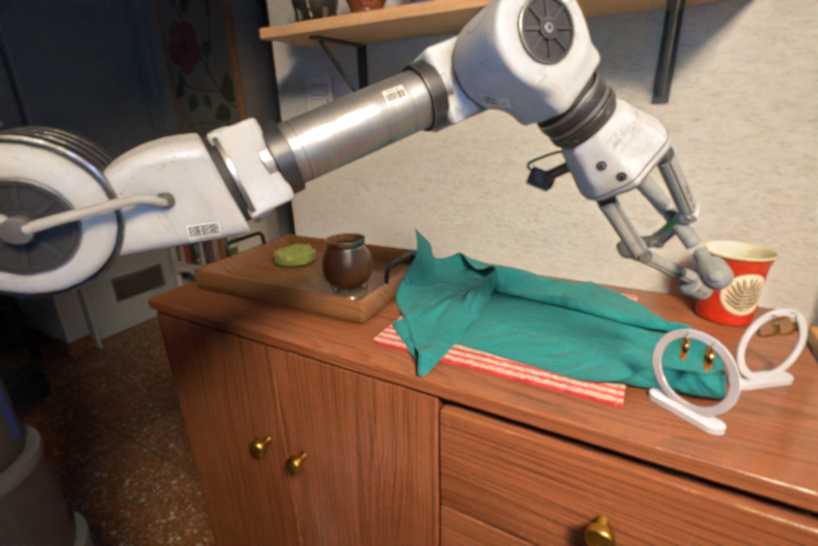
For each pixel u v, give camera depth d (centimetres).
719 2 61.4
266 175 32.5
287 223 231.2
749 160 65.4
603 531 44.9
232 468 85.2
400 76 36.2
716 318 63.6
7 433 46.5
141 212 28.8
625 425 44.5
